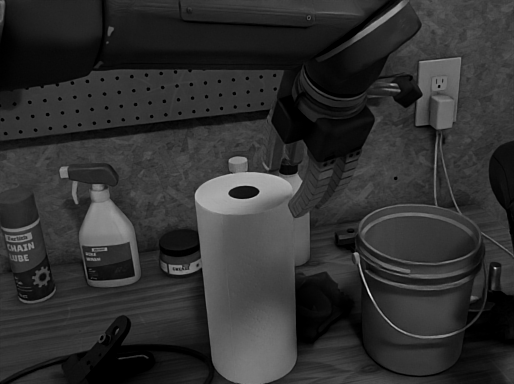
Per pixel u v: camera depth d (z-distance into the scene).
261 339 0.893
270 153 0.713
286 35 0.454
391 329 0.901
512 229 0.655
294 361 0.958
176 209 1.266
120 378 0.956
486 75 1.279
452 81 1.263
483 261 0.918
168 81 1.133
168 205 1.259
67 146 1.168
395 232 0.990
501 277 1.139
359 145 0.618
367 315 0.936
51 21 0.349
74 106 1.118
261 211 0.810
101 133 1.171
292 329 0.929
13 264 1.110
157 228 1.276
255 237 0.821
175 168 1.229
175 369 0.968
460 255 0.952
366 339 0.963
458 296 0.869
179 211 1.270
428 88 1.259
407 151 1.317
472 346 0.979
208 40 0.423
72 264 1.253
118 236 1.132
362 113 0.591
